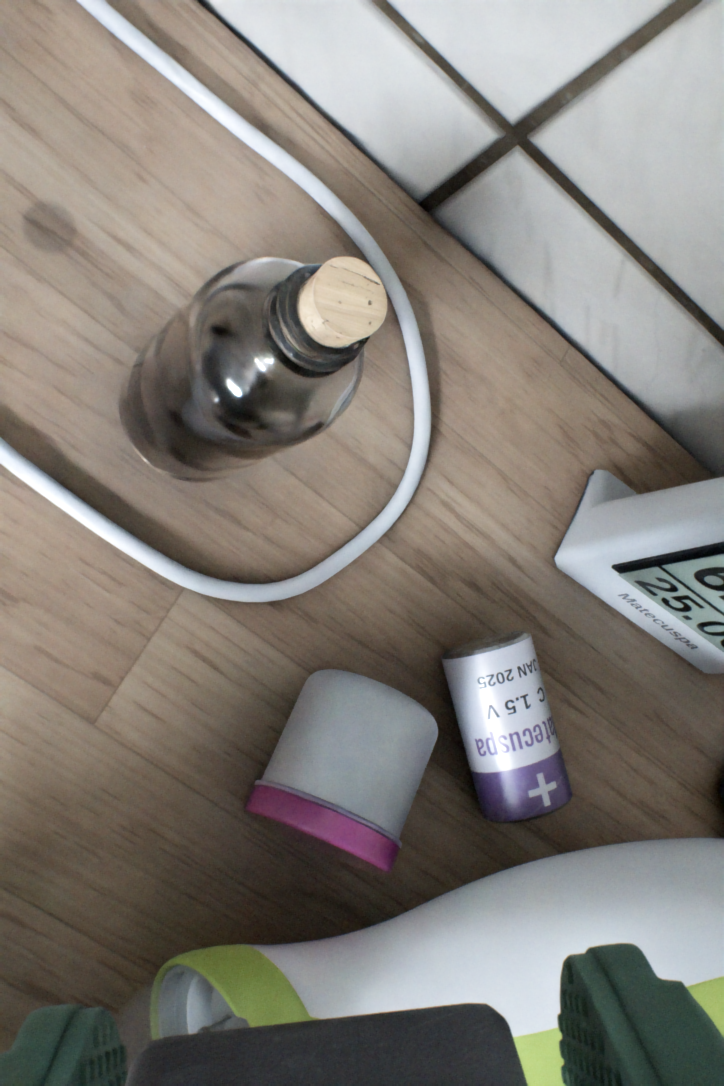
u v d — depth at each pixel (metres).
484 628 0.324
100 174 0.286
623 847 0.280
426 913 0.264
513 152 0.297
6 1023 0.256
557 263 0.326
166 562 0.279
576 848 0.330
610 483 0.341
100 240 0.284
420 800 0.309
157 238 0.291
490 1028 0.089
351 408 0.312
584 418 0.348
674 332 0.325
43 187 0.279
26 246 0.276
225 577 0.290
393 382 0.318
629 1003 0.140
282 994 0.236
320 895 0.293
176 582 0.281
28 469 0.266
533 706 0.298
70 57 0.286
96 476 0.278
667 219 0.287
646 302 0.320
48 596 0.270
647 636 0.350
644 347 0.338
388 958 0.253
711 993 0.253
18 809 0.262
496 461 0.331
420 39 0.281
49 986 0.261
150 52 0.291
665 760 0.349
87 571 0.275
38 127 0.280
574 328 0.348
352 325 0.199
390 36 0.283
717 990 0.254
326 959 0.252
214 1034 0.091
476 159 0.307
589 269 0.321
